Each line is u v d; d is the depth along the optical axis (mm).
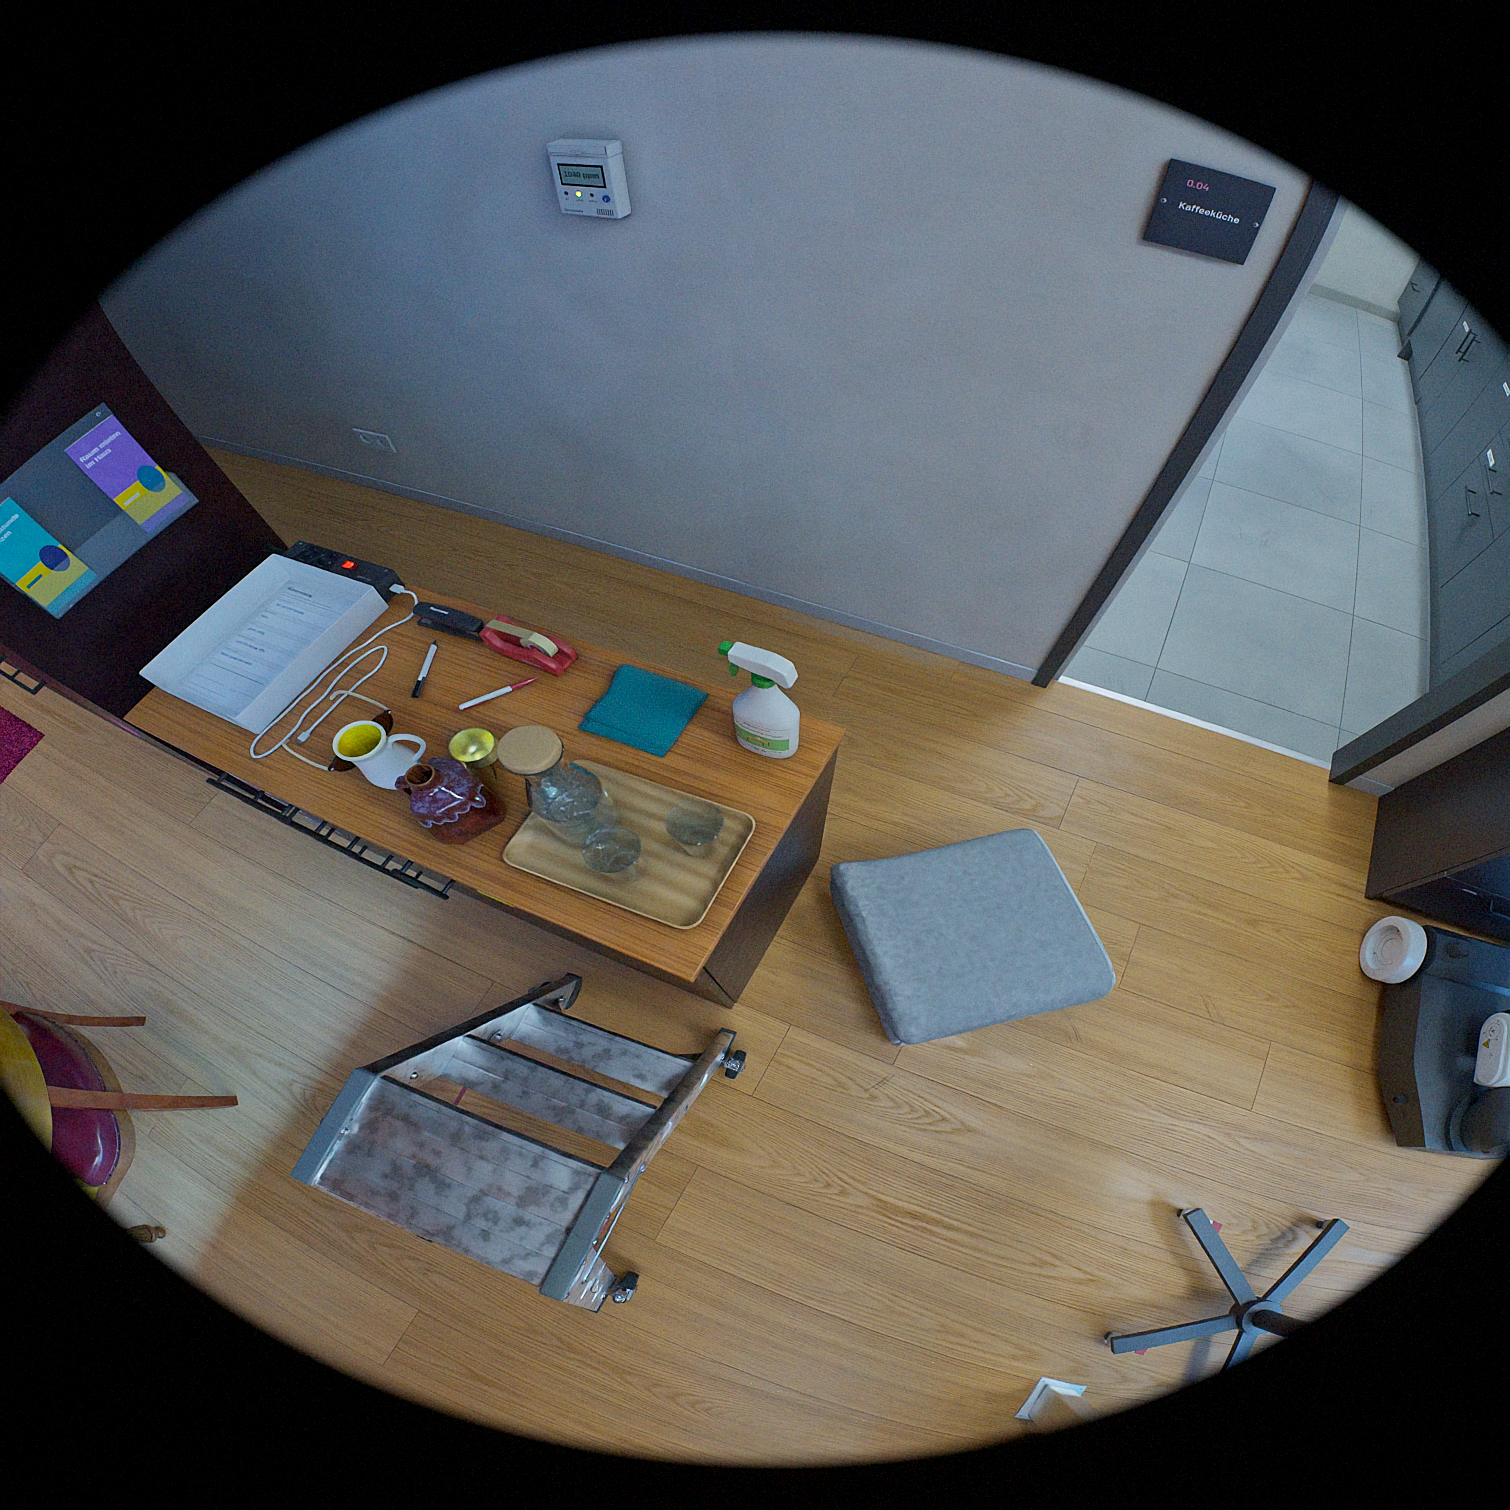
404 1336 1358
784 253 1309
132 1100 1328
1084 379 1318
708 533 2228
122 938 1833
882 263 1258
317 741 1143
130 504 1058
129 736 2178
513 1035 1464
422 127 1247
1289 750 2128
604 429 1976
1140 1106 1629
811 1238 1495
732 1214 1523
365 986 1784
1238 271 1022
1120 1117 1617
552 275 1546
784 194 1195
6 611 958
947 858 1745
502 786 1100
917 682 2263
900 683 2261
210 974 1790
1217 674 2276
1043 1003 1575
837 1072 1684
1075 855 1963
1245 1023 1722
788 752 1101
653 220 1334
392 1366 1313
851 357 1478
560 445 2111
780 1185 1555
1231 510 2684
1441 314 2856
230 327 2125
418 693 1178
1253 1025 1718
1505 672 1457
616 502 2265
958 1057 1698
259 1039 1707
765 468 1881
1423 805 1810
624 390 1811
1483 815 1555
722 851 1038
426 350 1929
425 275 1667
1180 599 2441
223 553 1276
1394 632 2375
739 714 1026
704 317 1517
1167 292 1105
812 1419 1283
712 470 1965
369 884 1927
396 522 2663
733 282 1410
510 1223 911
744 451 1854
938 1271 1454
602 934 982
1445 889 1646
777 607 2424
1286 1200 1497
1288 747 2135
